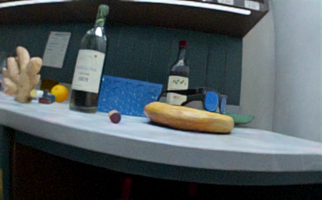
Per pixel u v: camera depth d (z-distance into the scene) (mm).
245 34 781
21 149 250
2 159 213
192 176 220
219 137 288
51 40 868
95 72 396
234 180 217
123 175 359
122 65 831
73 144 206
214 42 829
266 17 854
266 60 822
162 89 808
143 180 756
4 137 220
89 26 868
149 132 256
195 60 820
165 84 810
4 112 216
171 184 749
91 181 566
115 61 835
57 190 358
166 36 842
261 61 822
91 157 228
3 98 333
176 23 789
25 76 331
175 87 582
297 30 635
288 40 705
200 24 764
